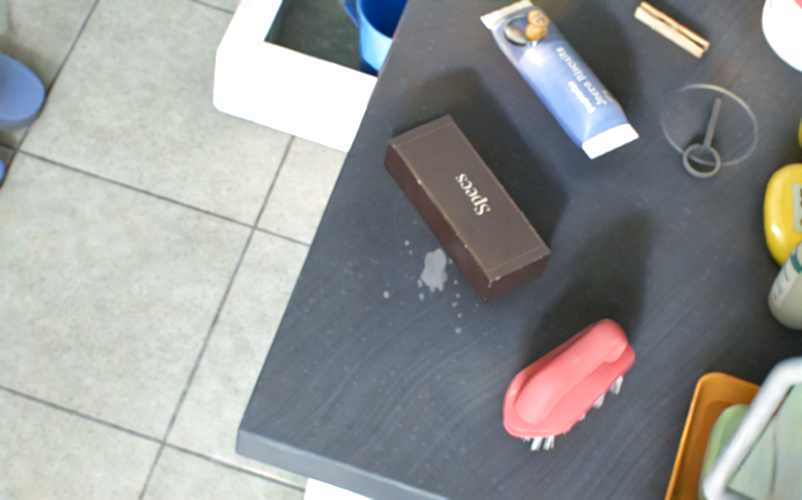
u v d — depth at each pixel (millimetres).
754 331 1444
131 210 2067
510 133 1521
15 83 2119
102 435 1904
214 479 1894
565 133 1529
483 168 1452
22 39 2183
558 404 1339
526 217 1475
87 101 2144
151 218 2065
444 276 1432
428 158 1450
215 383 1958
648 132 1543
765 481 890
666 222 1492
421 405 1364
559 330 1419
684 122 1555
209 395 1948
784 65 1608
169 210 2074
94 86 2158
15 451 1879
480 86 1545
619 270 1459
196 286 2023
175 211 2075
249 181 2112
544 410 1316
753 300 1461
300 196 2111
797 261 1396
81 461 1884
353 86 2082
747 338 1439
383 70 1540
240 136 2147
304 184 2121
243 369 1972
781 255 1466
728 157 1540
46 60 2170
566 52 1518
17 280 1994
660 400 1396
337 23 2219
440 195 1432
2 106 2096
